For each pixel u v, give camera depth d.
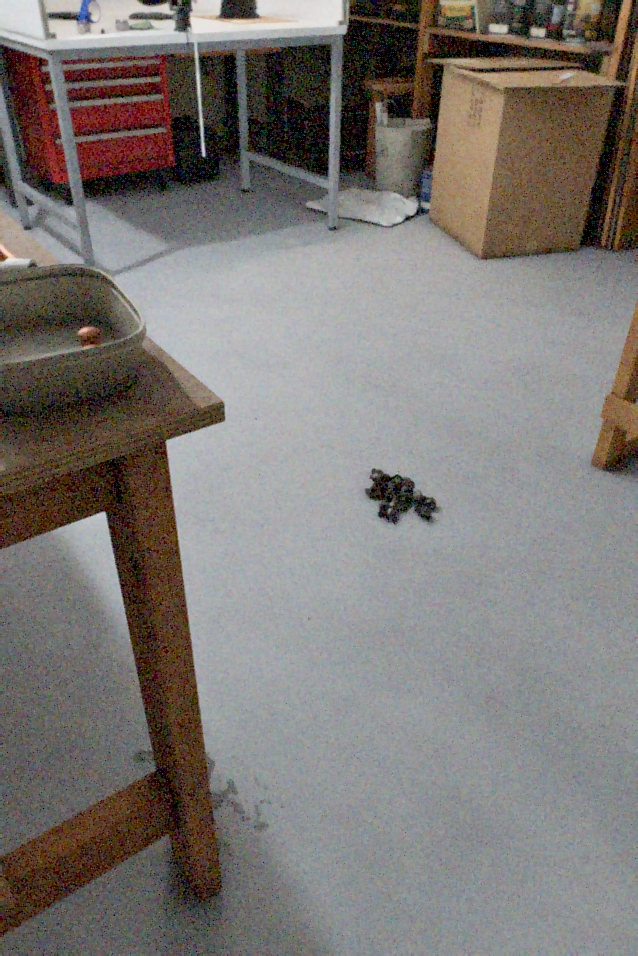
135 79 3.591
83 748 1.224
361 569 1.584
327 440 1.996
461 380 2.284
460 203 3.274
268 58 4.059
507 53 4.069
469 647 1.412
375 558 1.613
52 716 1.273
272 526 1.697
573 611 1.493
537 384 2.270
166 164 3.907
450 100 3.226
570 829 1.123
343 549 1.636
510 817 1.137
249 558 1.608
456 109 3.185
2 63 3.353
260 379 2.271
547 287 2.923
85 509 0.620
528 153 2.957
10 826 1.115
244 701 1.304
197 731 0.825
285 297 2.802
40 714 1.276
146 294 2.806
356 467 1.894
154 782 0.908
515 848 1.098
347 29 4.803
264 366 2.341
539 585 1.552
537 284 2.947
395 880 1.058
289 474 1.865
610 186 3.195
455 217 3.341
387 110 4.204
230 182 4.141
